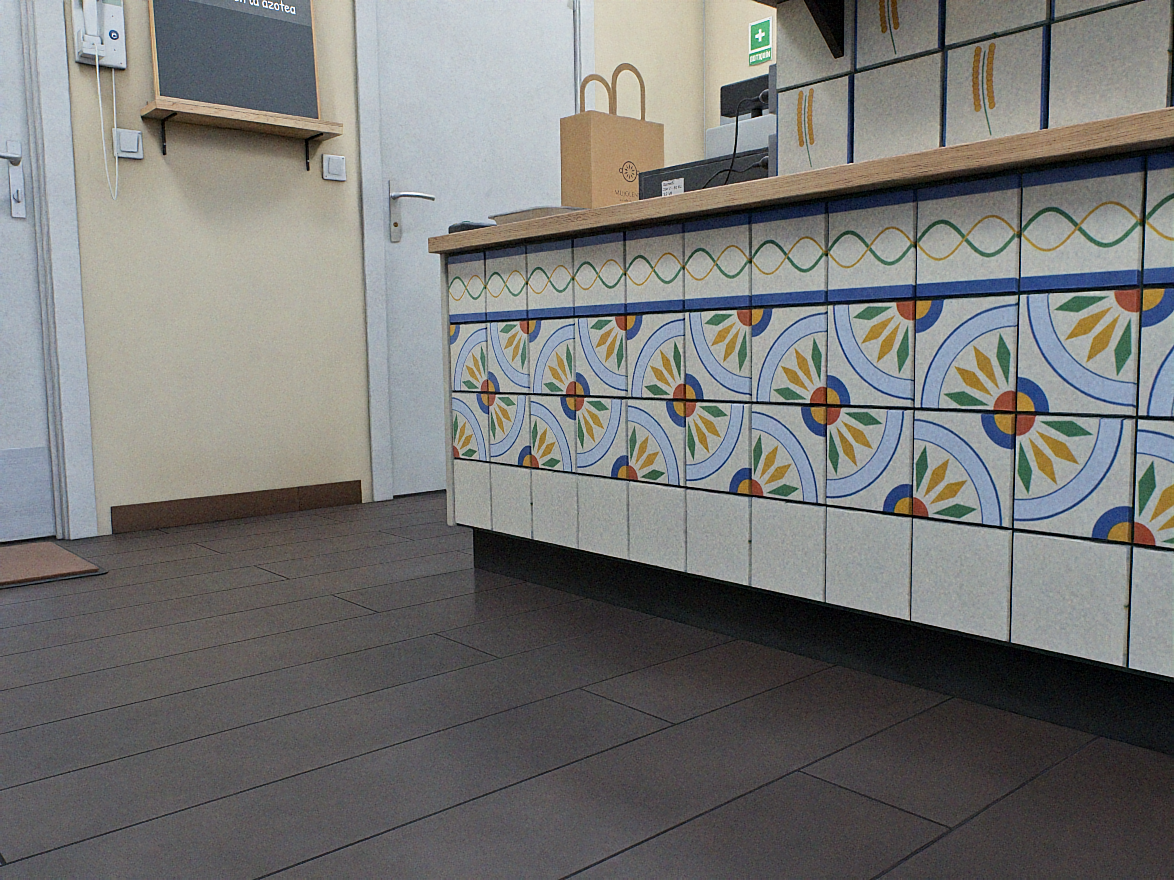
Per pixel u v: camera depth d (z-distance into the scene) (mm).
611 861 986
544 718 1371
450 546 2590
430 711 1404
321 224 3205
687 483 1746
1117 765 1190
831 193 1460
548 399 2021
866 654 1534
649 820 1070
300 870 978
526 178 3744
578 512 1977
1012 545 1317
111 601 2064
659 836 1034
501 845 1021
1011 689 1363
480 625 1840
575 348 1953
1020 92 1258
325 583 2196
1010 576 1322
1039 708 1335
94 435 2800
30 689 1524
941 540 1388
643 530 1840
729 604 1739
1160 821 1050
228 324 3029
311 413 3223
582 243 1907
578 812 1091
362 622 1873
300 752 1267
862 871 959
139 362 2867
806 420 1544
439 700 1448
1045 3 1227
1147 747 1235
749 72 4135
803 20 1493
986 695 1391
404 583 2184
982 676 1393
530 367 2058
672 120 4211
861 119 1432
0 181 2653
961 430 1353
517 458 2115
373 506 3284
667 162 4207
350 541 2680
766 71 4070
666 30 4155
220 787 1168
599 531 1933
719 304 1660
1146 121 1119
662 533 1802
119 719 1392
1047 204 1244
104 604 2040
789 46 1516
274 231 3105
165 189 2884
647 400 1809
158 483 2922
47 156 2666
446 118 3499
